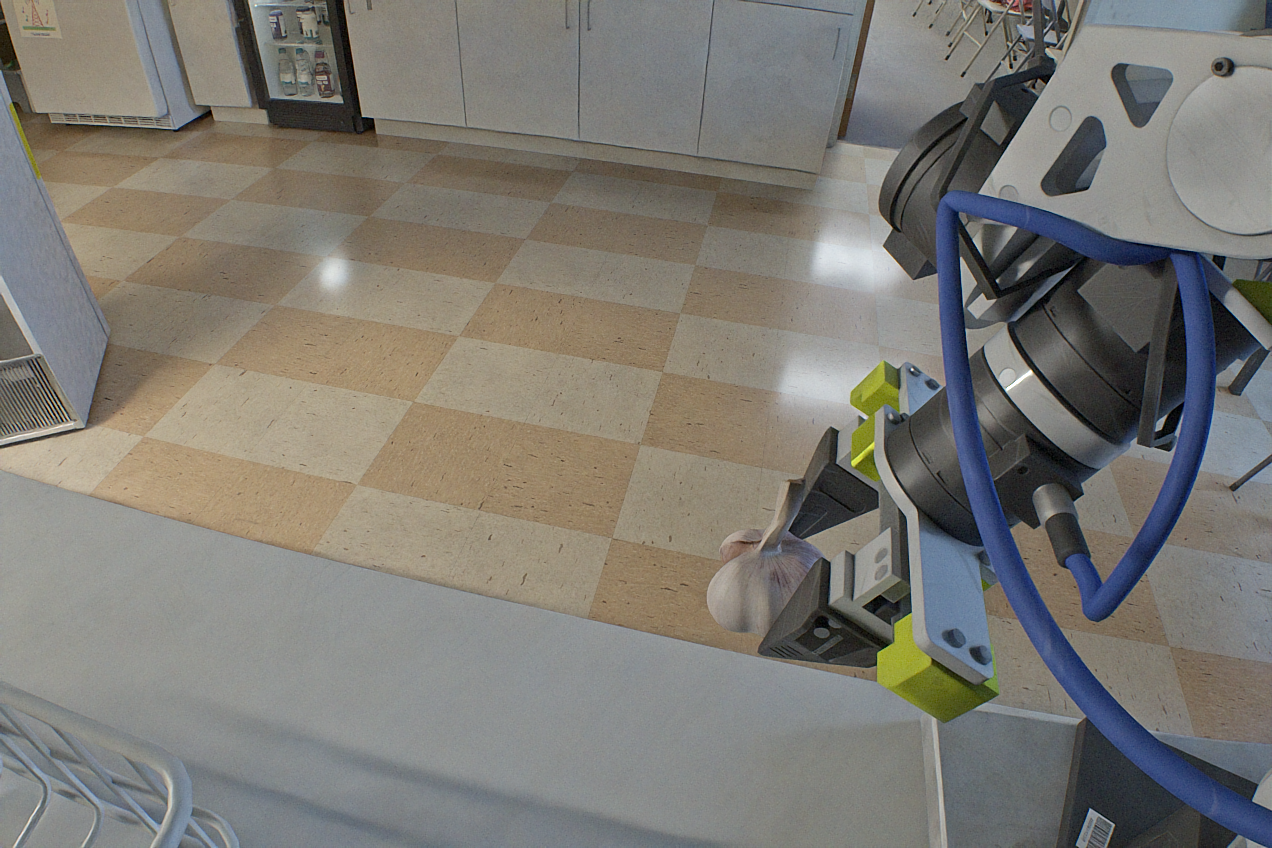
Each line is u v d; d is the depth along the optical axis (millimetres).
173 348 1978
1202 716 1283
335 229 2510
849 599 240
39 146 3090
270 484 1624
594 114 2819
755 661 360
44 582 368
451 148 3077
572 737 327
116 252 2363
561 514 1601
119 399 1811
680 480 1694
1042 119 178
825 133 2671
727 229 2633
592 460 1729
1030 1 4140
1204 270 176
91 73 2919
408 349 2017
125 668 336
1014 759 308
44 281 1611
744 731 333
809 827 302
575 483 1671
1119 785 289
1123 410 202
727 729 333
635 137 2846
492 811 301
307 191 2729
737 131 2742
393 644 357
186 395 1834
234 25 2798
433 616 370
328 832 289
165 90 3009
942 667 207
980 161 224
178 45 3013
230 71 3003
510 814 301
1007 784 299
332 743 318
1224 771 292
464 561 1495
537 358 2014
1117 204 168
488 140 3091
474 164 2960
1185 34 140
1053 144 178
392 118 3011
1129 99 160
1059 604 1476
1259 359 1961
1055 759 308
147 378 1877
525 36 2668
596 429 1810
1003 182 195
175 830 176
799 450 1788
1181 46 142
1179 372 191
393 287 2247
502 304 2204
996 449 225
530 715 334
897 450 256
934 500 242
